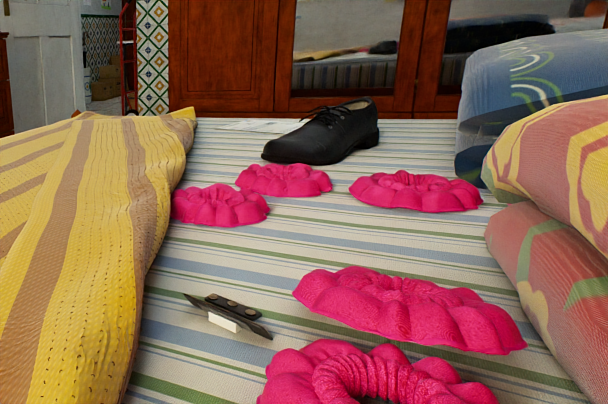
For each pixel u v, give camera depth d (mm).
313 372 327
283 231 599
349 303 360
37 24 3162
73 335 346
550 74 679
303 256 532
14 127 3039
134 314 376
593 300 315
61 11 3368
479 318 342
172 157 859
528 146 400
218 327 412
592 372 305
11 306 438
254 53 2450
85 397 281
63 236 585
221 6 2472
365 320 353
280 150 857
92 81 7357
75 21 3515
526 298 393
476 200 655
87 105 6631
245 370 361
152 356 378
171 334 404
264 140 1097
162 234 549
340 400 295
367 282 383
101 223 609
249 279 487
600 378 297
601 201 296
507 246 433
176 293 467
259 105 2488
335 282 394
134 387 347
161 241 545
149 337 401
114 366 324
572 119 363
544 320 363
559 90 658
